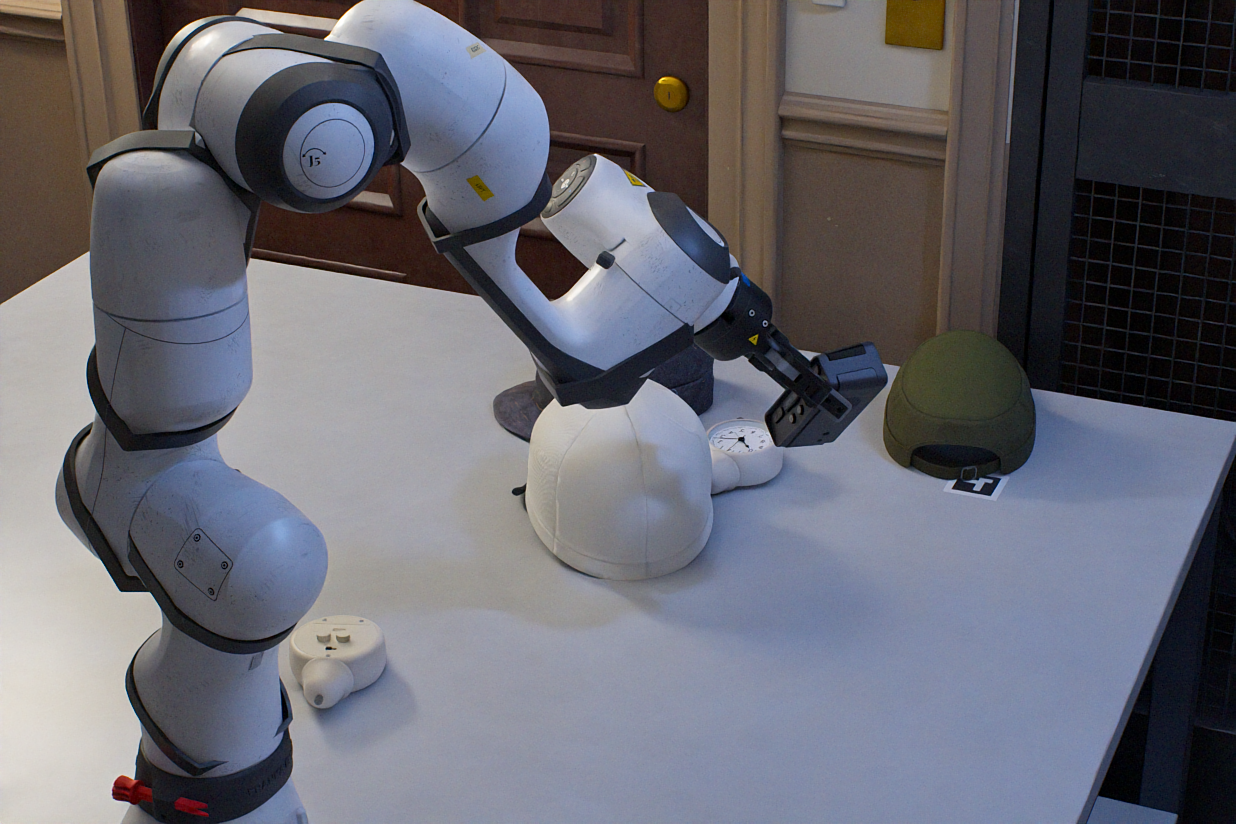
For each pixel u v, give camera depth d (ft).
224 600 5.185
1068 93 8.366
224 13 10.050
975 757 6.419
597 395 5.927
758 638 7.005
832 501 7.788
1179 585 7.374
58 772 6.426
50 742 6.561
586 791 6.304
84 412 8.508
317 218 10.338
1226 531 8.870
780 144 8.906
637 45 9.241
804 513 7.715
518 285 5.710
